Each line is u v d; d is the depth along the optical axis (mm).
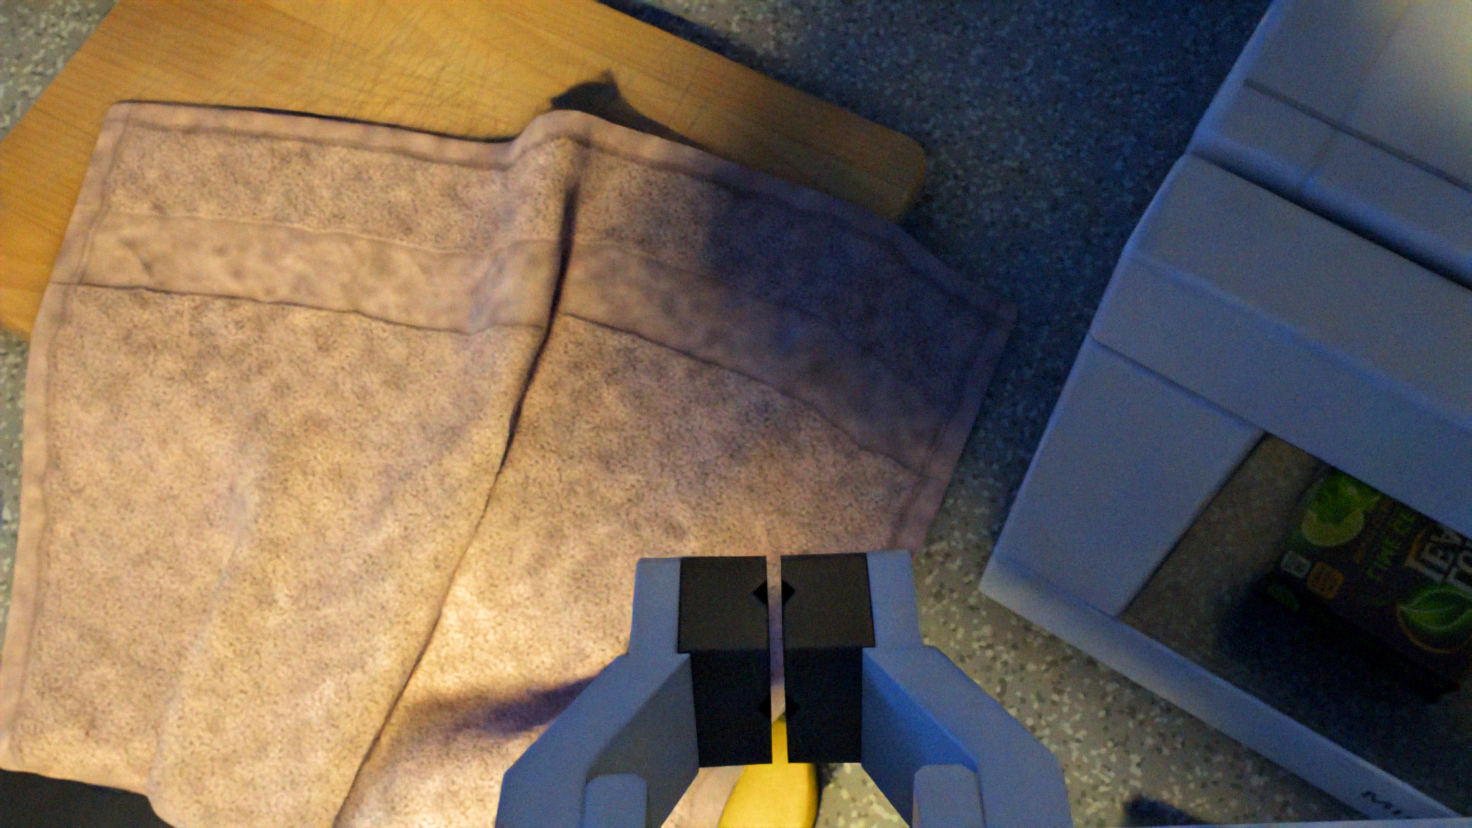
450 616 545
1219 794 532
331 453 558
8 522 579
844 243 586
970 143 634
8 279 594
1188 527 406
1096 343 352
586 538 544
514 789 145
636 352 572
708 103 618
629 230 592
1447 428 300
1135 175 627
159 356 574
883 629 163
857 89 645
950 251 615
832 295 579
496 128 616
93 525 572
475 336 567
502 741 504
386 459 556
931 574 564
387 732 537
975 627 556
